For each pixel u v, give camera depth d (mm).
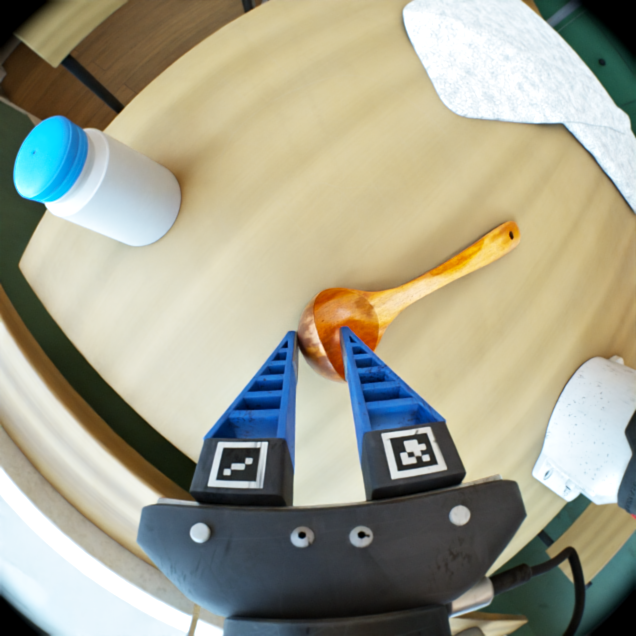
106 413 253
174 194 167
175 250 183
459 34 149
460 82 172
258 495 76
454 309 202
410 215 191
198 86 165
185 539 59
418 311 200
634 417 137
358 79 173
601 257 208
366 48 168
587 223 202
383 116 179
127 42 709
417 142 183
